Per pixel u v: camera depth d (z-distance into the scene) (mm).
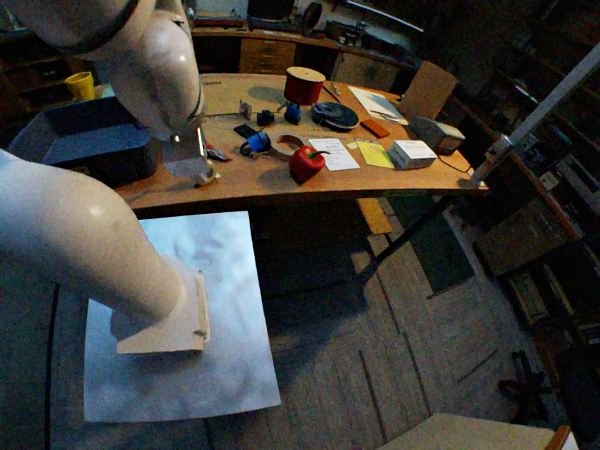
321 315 1220
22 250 85
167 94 143
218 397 272
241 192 477
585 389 661
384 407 982
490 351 1227
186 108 174
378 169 614
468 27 1587
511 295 1547
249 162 531
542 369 1180
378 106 883
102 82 2291
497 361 1188
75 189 97
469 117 1526
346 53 1672
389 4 1658
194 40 1737
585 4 657
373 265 1453
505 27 1247
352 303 1287
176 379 273
